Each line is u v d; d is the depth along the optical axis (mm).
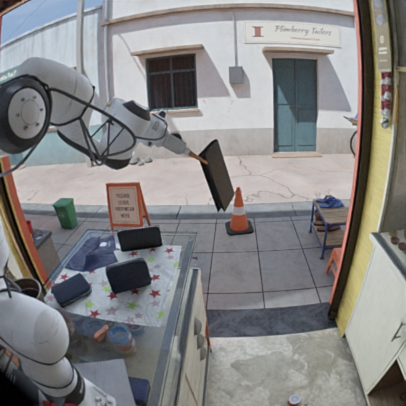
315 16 4901
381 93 1068
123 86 5485
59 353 267
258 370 1375
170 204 3783
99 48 5173
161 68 5465
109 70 5356
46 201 3912
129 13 4918
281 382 1265
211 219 3347
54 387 291
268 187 4241
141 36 5114
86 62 5272
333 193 3902
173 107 5703
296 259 2501
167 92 5642
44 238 2028
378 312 1104
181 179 4722
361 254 1409
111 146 636
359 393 1059
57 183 4749
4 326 232
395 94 970
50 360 251
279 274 2311
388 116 1050
